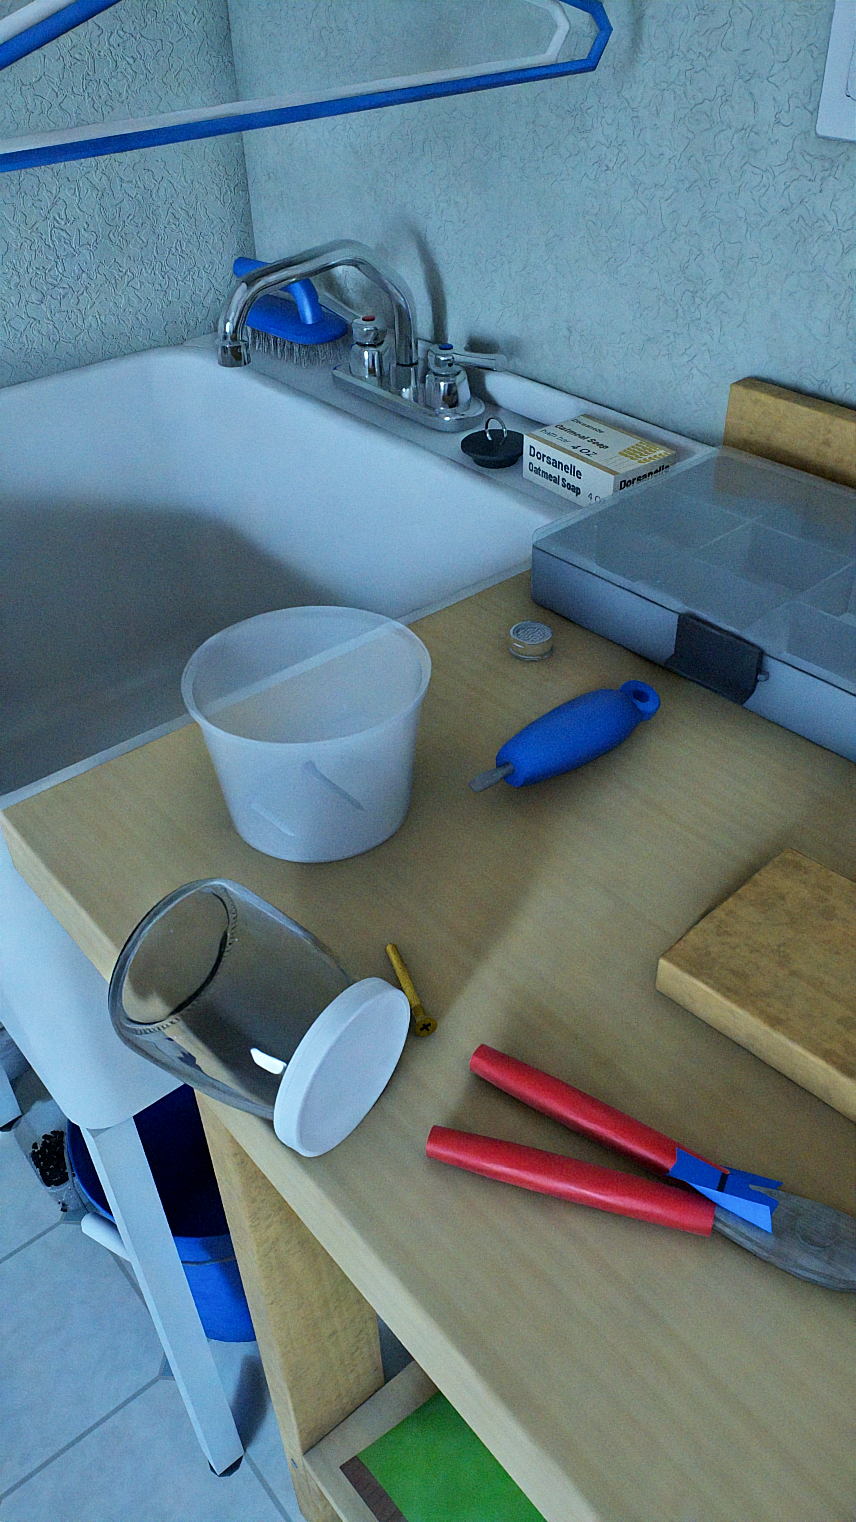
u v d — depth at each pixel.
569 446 0.831
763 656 0.570
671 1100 0.412
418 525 0.937
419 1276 0.364
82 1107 0.782
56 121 1.014
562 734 0.536
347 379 1.011
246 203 1.163
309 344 1.056
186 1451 1.142
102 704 1.209
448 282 0.987
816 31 0.661
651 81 0.756
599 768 0.562
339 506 1.016
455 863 0.512
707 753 0.569
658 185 0.785
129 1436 1.155
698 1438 0.325
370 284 1.070
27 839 0.533
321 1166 0.396
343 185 1.041
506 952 0.470
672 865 0.507
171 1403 1.178
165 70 1.053
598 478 0.804
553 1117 0.403
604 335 0.877
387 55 0.931
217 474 1.165
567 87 0.809
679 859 0.510
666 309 0.823
